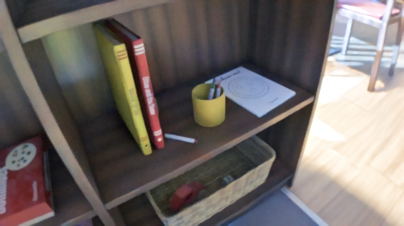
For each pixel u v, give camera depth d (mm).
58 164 495
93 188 378
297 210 805
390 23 1183
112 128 583
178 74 703
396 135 1035
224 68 788
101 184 449
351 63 1649
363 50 1830
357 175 889
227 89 674
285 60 679
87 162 472
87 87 573
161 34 612
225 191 662
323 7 508
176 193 726
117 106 603
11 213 343
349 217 752
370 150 983
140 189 441
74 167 335
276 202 840
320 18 527
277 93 643
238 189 711
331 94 1350
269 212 811
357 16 1230
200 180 837
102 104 618
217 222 710
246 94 649
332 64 1647
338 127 1123
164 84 693
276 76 727
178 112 616
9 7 211
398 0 2722
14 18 225
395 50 1376
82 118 605
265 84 683
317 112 1228
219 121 559
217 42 721
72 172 337
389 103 1240
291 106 603
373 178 864
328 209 790
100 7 257
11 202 361
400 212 722
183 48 668
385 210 744
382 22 1114
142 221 726
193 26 650
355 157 963
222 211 739
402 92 1318
